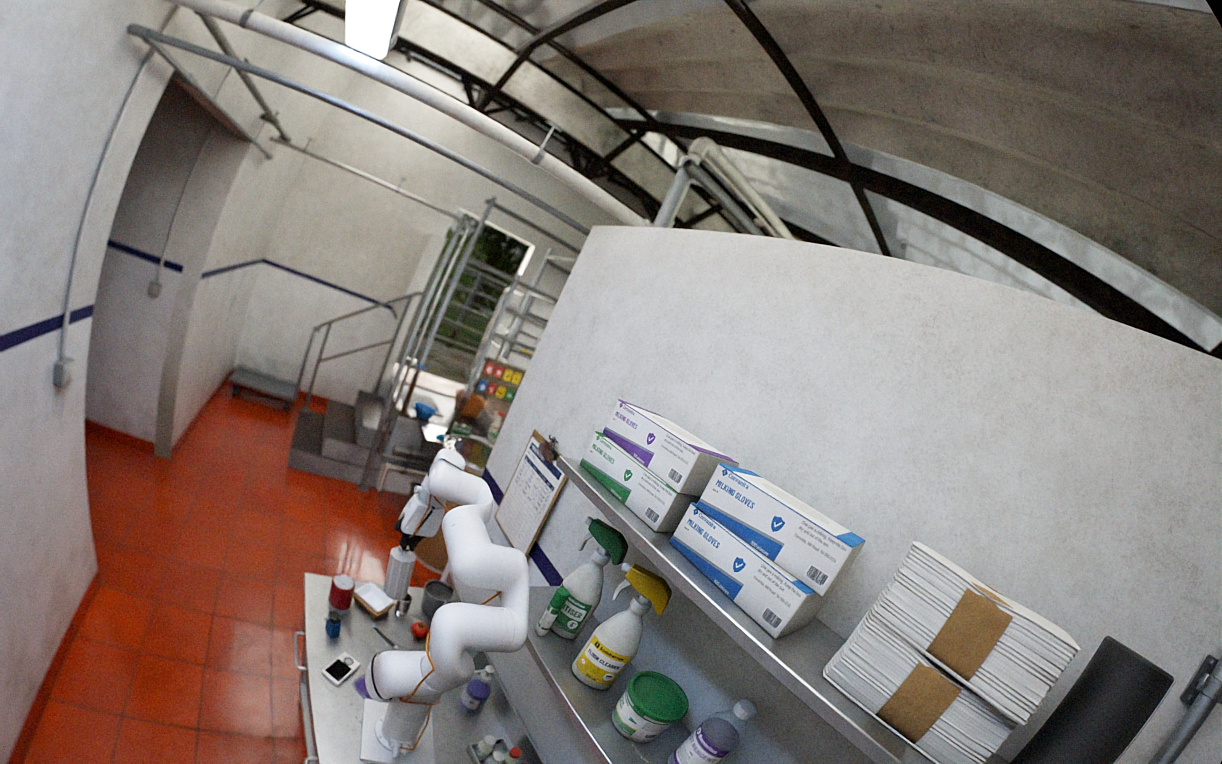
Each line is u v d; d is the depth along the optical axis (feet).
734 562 1.557
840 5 1.555
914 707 0.786
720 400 2.468
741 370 2.400
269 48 3.916
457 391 13.536
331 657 2.851
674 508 1.942
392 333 12.584
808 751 1.307
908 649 0.894
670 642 2.191
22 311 1.338
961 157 1.918
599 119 6.634
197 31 2.083
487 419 14.156
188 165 4.926
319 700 2.354
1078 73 0.604
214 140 5.053
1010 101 1.157
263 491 7.884
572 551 3.119
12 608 1.153
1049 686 0.468
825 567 1.288
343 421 11.137
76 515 2.542
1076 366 0.876
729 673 1.828
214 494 6.662
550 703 2.754
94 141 1.549
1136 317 0.969
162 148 4.431
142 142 4.100
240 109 4.280
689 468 1.892
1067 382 0.907
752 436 2.223
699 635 2.064
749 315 2.449
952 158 2.001
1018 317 1.133
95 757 1.301
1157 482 0.500
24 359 1.467
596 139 6.768
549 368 4.128
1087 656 0.548
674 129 5.485
